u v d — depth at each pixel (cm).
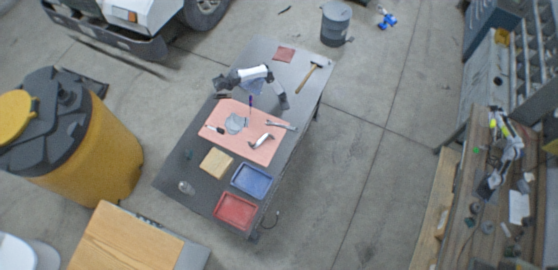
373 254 250.3
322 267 246.4
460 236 171.4
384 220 265.0
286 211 271.4
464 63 356.5
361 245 254.7
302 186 282.8
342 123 315.0
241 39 375.3
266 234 261.4
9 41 398.8
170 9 281.4
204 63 357.1
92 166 214.5
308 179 286.0
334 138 306.7
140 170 287.3
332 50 364.5
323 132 310.1
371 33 379.6
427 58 359.5
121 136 253.4
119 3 261.3
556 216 160.8
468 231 172.6
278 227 264.3
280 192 280.2
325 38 357.6
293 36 376.6
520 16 263.7
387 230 260.3
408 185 280.6
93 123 210.0
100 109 223.5
